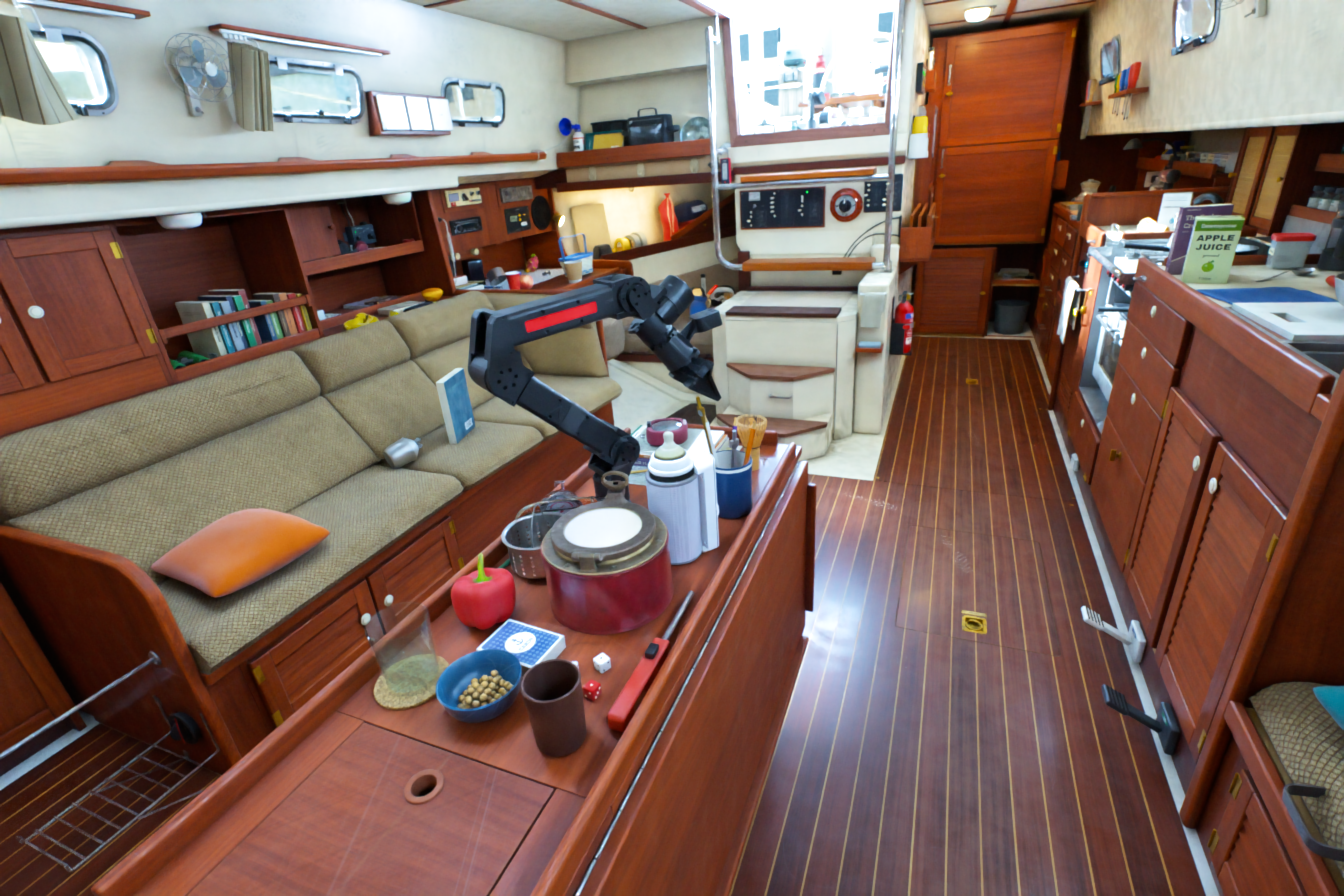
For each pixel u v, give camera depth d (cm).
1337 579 101.5
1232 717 113.3
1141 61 278.8
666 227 462.0
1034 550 218.1
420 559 202.5
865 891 121.7
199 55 187.3
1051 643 177.6
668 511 93.2
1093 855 124.8
